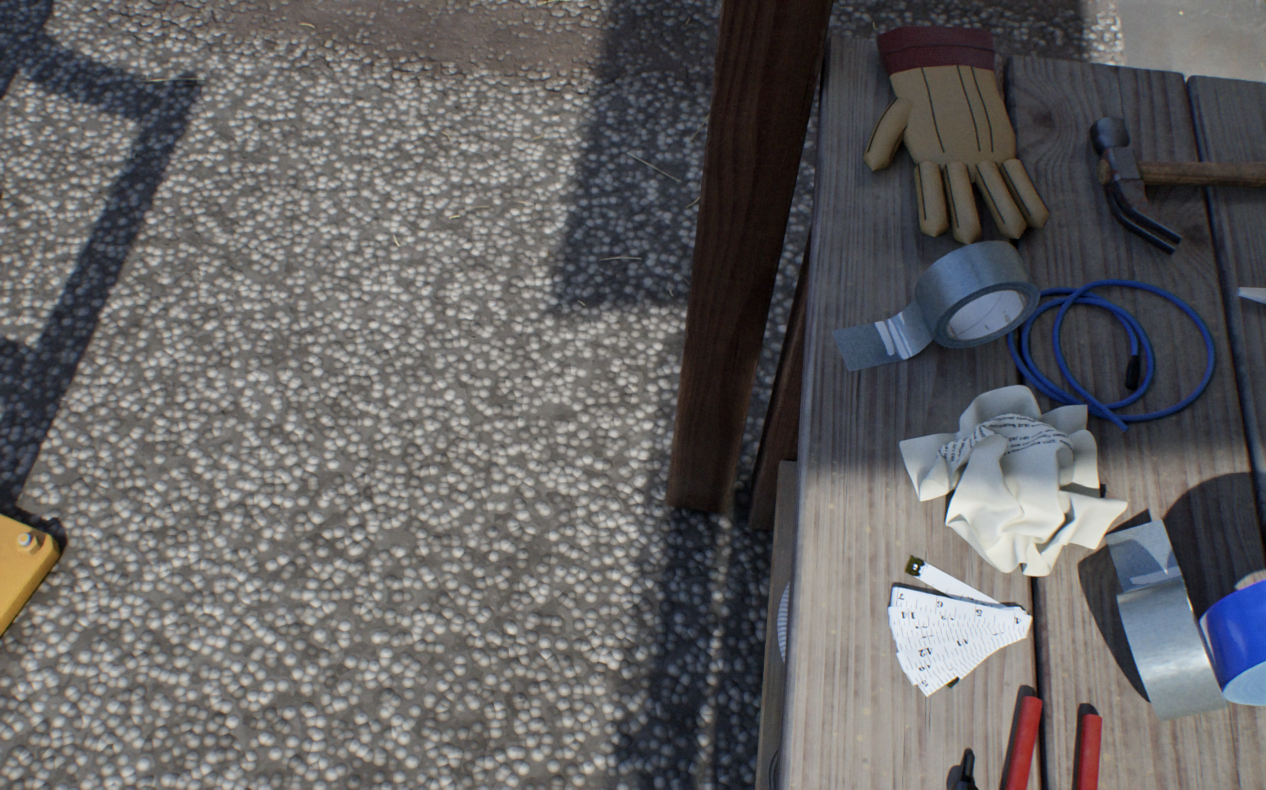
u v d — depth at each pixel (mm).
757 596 1708
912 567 820
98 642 1657
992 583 817
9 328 1933
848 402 892
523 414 1862
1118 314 933
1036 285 952
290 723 1602
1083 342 923
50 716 1601
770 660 1431
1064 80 1075
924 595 801
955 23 2347
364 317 1954
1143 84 1075
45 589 1697
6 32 2295
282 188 2098
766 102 1086
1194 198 1003
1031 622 805
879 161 996
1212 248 977
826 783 744
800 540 834
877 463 865
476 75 2250
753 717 1616
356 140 2161
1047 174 1015
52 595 1692
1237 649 708
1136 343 915
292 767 1571
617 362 1915
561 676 1642
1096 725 752
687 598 1705
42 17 2321
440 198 2091
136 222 2053
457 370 1903
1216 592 815
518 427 1849
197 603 1689
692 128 2189
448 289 1987
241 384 1883
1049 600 810
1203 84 1077
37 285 1979
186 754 1578
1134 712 770
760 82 1067
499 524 1762
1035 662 803
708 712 1618
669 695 1630
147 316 1949
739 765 1581
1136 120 1050
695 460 1655
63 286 1979
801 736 759
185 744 1585
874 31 2334
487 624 1680
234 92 2220
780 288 1999
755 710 1621
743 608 1698
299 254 2021
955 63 1048
